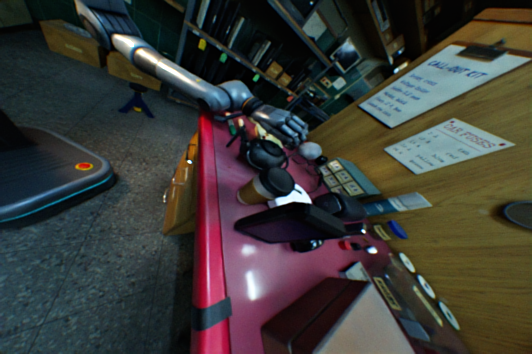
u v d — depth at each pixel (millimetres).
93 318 507
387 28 1613
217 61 1432
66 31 1146
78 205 675
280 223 156
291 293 198
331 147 684
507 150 335
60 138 628
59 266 540
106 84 1280
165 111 1466
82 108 1008
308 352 115
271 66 1554
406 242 428
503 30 375
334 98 2708
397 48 1829
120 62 1327
